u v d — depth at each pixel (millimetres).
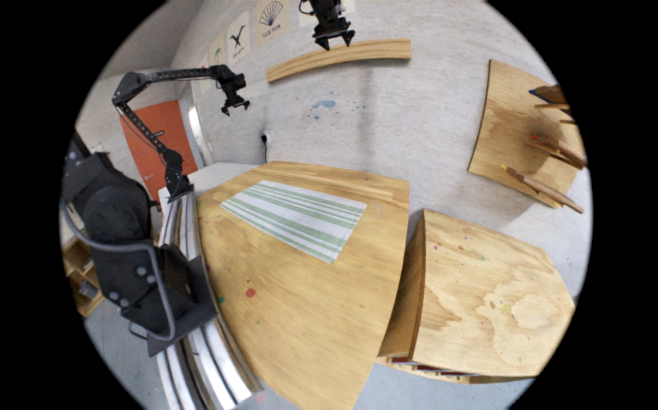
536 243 292
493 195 383
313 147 727
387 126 499
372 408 392
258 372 112
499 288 230
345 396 92
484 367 104
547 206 216
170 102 1123
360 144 601
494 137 281
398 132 491
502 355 101
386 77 386
